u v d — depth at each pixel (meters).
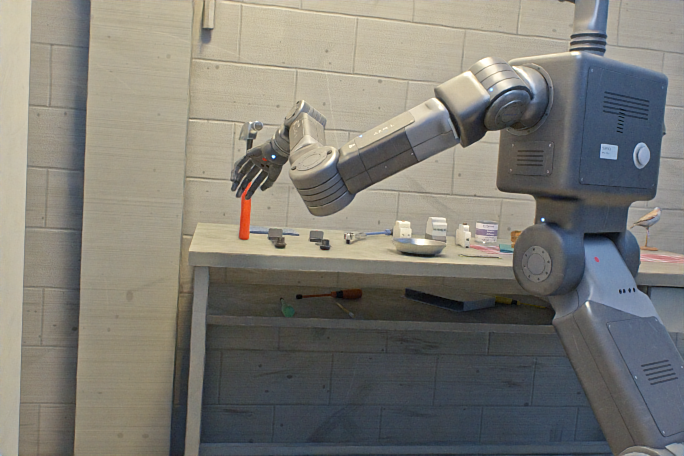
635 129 1.219
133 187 2.134
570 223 1.190
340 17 2.344
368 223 2.438
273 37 2.310
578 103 1.120
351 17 2.350
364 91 2.385
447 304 2.191
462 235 2.118
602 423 1.115
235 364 2.404
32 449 2.308
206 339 2.376
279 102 2.336
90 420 2.185
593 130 1.145
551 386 2.637
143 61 2.101
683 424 1.101
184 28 2.112
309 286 2.349
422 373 2.535
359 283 2.455
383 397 2.517
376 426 2.524
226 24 2.278
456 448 2.319
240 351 2.402
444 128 1.114
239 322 1.836
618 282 1.208
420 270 1.703
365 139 1.145
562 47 2.501
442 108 1.111
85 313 2.148
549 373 2.630
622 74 1.178
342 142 2.390
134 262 2.159
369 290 2.356
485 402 2.594
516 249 1.242
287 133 1.429
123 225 2.141
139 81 2.105
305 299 2.120
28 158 2.210
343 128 2.386
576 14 1.257
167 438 2.236
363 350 2.484
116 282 2.155
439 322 1.941
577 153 1.129
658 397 1.105
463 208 2.497
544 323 2.024
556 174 1.144
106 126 2.101
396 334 2.501
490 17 2.440
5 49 1.280
